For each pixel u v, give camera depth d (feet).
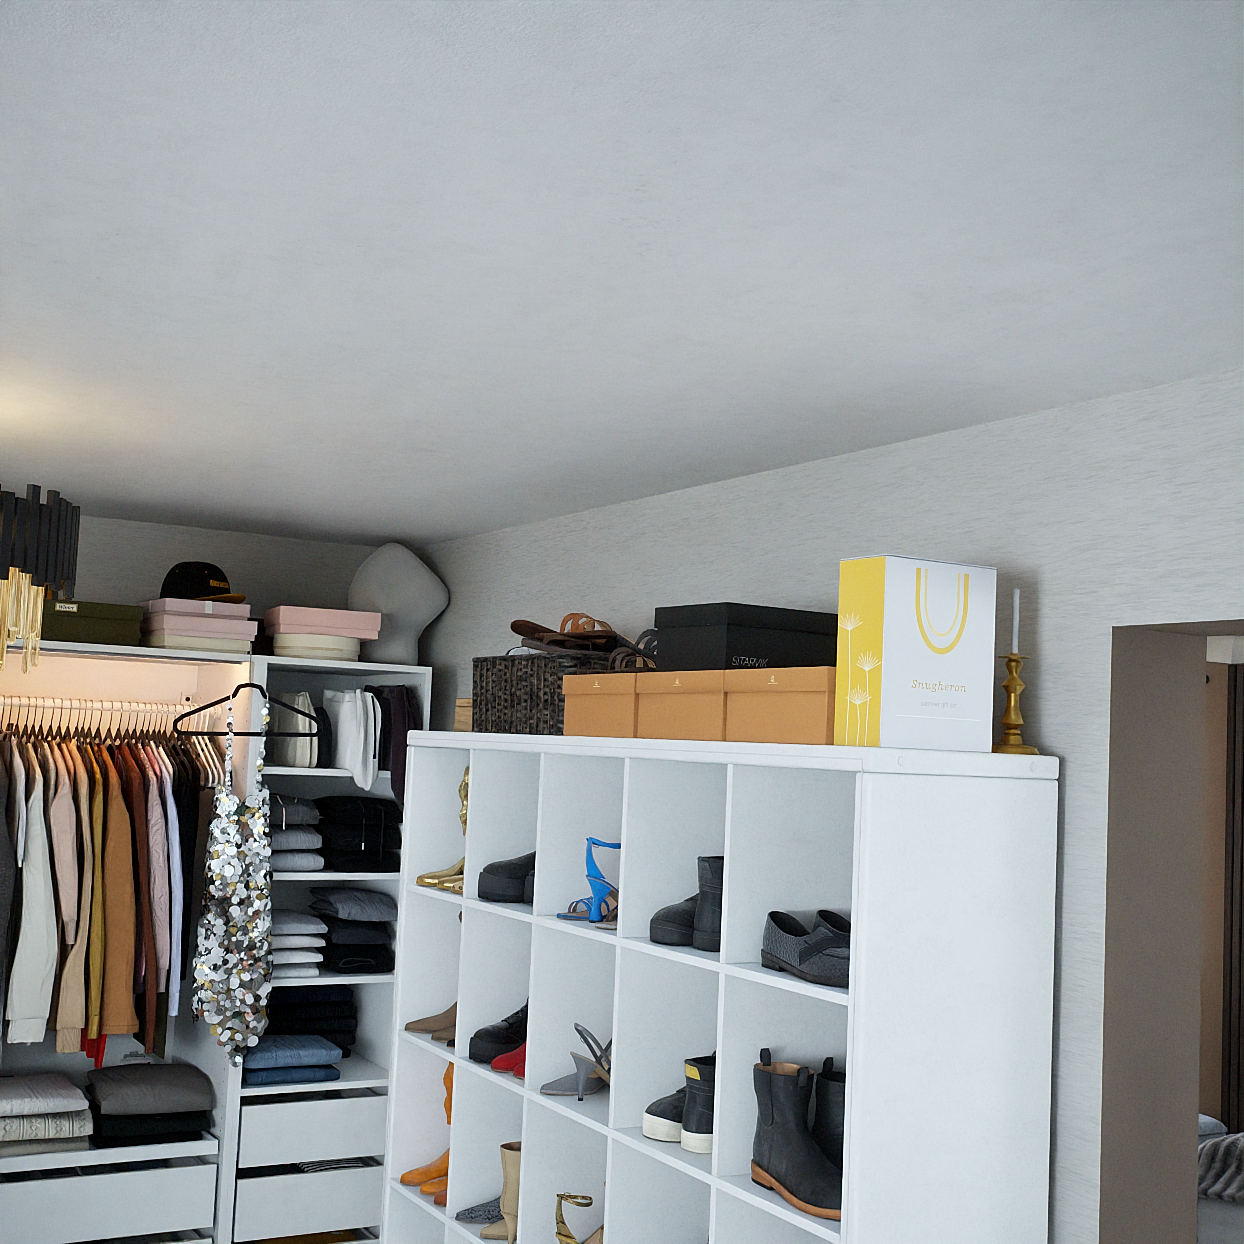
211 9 4.430
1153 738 8.509
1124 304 6.840
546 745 10.880
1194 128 4.942
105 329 8.078
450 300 7.249
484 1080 11.864
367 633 14.849
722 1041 8.829
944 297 6.853
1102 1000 8.255
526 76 4.776
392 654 15.564
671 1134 9.494
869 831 7.862
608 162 5.447
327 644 14.652
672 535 12.295
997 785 8.286
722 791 10.269
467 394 9.206
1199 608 7.908
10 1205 13.063
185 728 15.726
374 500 13.528
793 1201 8.269
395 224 6.210
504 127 5.179
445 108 5.046
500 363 8.413
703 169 5.472
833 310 7.129
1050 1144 8.490
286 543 16.366
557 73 4.744
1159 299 6.745
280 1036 14.902
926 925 8.013
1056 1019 8.518
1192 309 6.870
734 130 5.117
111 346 8.436
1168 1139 8.440
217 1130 14.097
